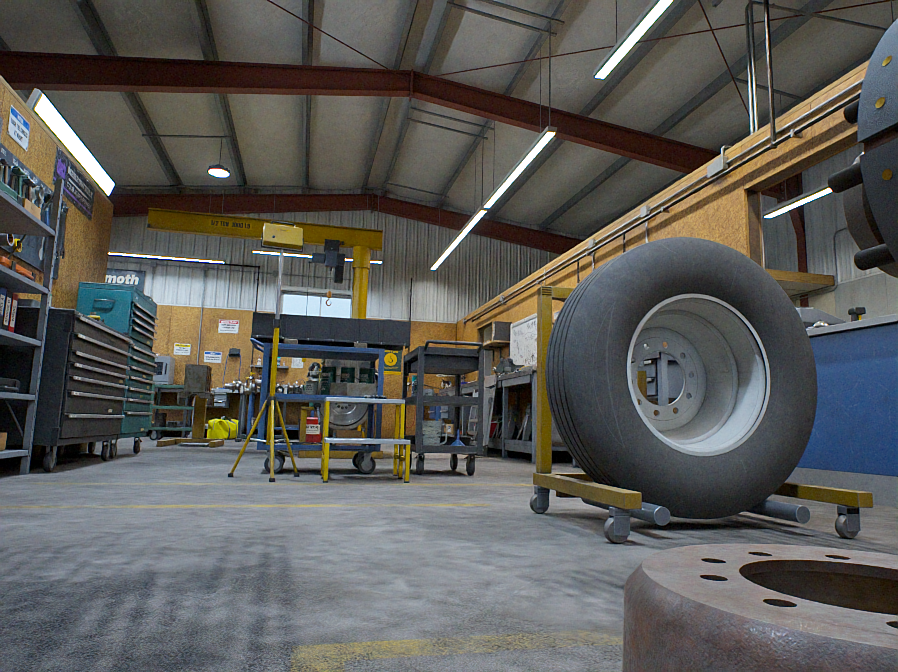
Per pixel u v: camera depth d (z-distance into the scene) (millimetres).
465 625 1089
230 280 12023
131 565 1466
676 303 2328
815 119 3828
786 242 9739
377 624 1083
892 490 3076
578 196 11745
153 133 9743
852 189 722
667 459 2173
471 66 8240
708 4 6609
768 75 4254
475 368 4399
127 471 3960
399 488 3348
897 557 743
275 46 7728
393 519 2266
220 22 7210
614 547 1839
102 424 4513
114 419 4796
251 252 12188
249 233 9011
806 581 798
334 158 11207
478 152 10686
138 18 6981
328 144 10678
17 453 3476
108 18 6985
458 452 4234
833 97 3760
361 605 1192
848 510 2097
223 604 1176
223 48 7714
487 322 10765
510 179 7881
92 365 4225
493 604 1221
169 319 11650
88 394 4100
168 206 11838
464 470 4791
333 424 6132
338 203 12622
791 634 459
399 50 7784
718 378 2542
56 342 3799
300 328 4283
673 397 4312
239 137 10166
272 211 12280
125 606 1149
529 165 10968
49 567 1426
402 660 921
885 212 566
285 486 3303
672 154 9124
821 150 3874
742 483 2224
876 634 454
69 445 5504
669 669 528
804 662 442
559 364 2238
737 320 2374
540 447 2565
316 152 10952
